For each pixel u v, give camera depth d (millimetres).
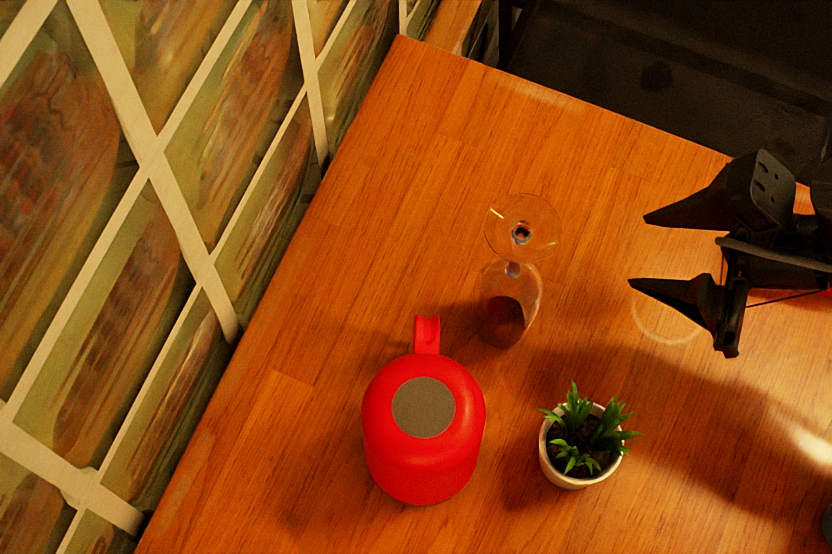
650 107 1463
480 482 959
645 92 1473
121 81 619
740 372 996
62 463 747
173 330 867
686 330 1011
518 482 959
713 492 955
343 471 962
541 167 1073
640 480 959
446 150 1080
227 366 998
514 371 996
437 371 835
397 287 1026
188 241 824
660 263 1036
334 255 1038
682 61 1499
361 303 1020
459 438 818
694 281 809
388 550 937
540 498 953
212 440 972
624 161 1076
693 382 992
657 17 1513
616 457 902
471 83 1108
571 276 1031
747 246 785
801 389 989
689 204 861
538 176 1069
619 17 1523
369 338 1008
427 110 1096
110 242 689
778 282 798
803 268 779
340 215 1053
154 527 943
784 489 955
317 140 1054
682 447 970
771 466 963
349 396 987
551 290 1025
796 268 782
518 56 1482
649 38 1513
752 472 961
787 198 754
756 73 1492
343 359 1000
